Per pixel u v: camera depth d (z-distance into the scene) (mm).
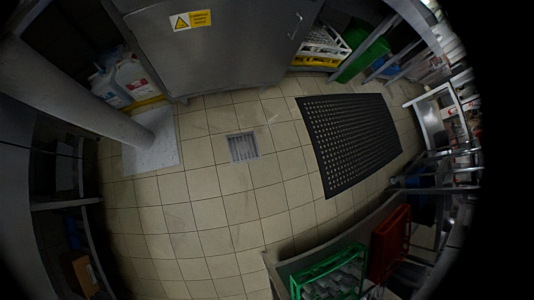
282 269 498
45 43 344
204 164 812
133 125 599
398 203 550
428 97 1202
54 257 363
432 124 721
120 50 664
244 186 787
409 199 554
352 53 662
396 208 540
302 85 957
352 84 1000
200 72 570
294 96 930
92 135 748
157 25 294
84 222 517
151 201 754
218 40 415
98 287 390
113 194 750
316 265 479
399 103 1010
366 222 538
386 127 899
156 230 712
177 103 900
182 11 274
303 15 316
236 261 679
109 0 184
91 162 794
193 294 604
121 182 772
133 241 683
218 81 665
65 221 448
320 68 770
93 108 340
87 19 434
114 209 726
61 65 609
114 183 768
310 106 914
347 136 860
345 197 766
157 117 862
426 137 686
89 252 467
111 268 606
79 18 389
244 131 861
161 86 689
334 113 911
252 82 726
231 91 925
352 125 884
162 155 806
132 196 755
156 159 800
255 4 284
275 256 685
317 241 700
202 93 742
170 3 238
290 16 326
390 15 231
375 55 541
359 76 1039
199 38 389
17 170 177
